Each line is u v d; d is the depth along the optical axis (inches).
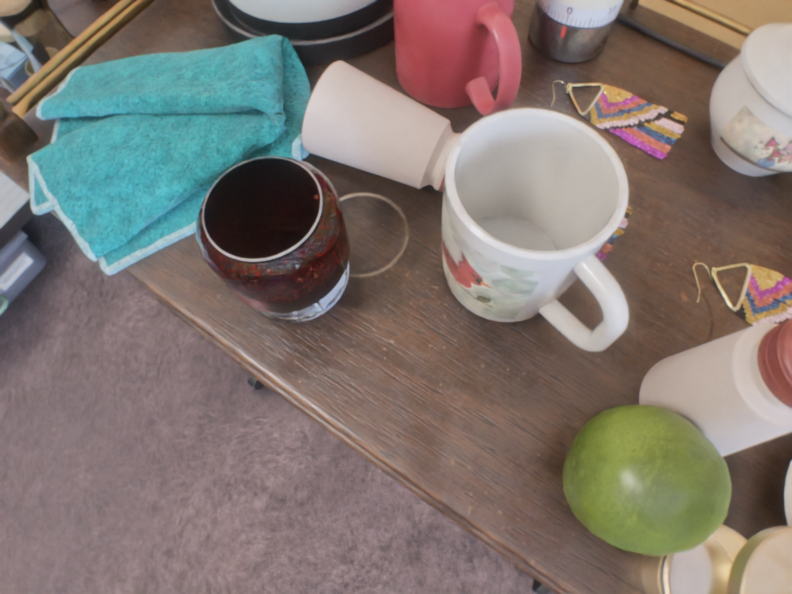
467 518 10.36
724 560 9.73
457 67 12.87
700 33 15.23
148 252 12.88
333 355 11.76
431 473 10.71
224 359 43.92
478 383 11.38
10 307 46.73
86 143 13.28
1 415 42.74
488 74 13.52
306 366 11.69
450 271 10.96
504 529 10.23
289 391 11.52
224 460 40.71
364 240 12.85
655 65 14.74
